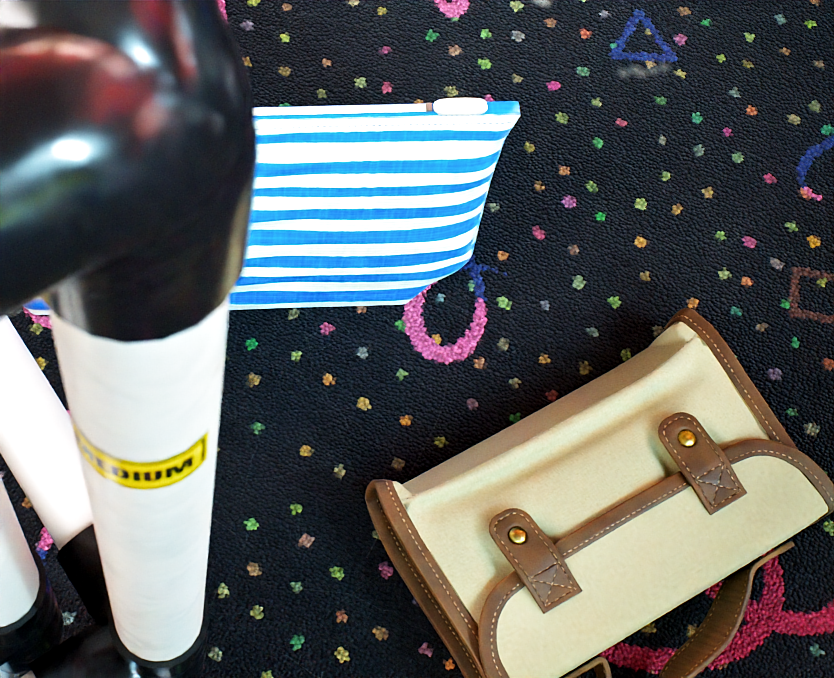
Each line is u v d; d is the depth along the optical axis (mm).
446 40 1183
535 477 983
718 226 1121
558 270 1103
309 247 1007
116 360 348
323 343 1075
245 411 1053
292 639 988
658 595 949
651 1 1202
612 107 1161
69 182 253
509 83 1168
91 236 260
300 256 1016
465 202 977
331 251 1011
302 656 984
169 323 319
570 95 1164
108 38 262
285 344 1074
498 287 1096
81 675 785
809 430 1056
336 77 1166
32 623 773
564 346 1078
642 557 957
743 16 1198
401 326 1082
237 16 1187
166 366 354
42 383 863
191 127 267
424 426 1051
